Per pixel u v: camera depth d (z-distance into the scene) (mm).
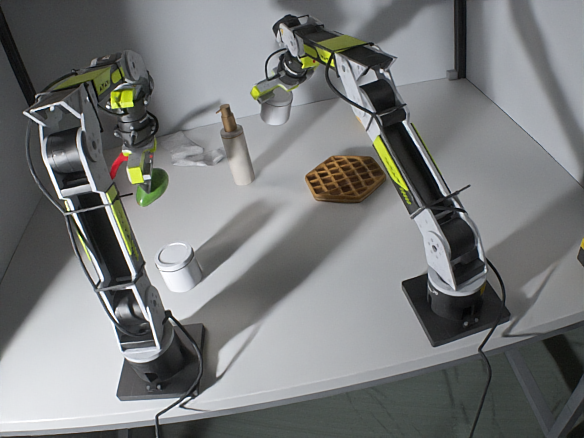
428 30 1356
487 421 1438
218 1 1233
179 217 1092
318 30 896
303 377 702
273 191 1110
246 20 1277
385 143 716
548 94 986
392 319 760
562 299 718
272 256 933
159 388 700
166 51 1300
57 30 1206
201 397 700
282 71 991
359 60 706
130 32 1249
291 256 923
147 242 1037
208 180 1200
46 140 553
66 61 1267
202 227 1046
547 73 967
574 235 825
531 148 1074
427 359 697
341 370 701
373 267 862
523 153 1063
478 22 1243
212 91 1396
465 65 1409
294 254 927
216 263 944
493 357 1631
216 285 894
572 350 1568
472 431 774
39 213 1227
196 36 1286
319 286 848
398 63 1414
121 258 678
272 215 1038
